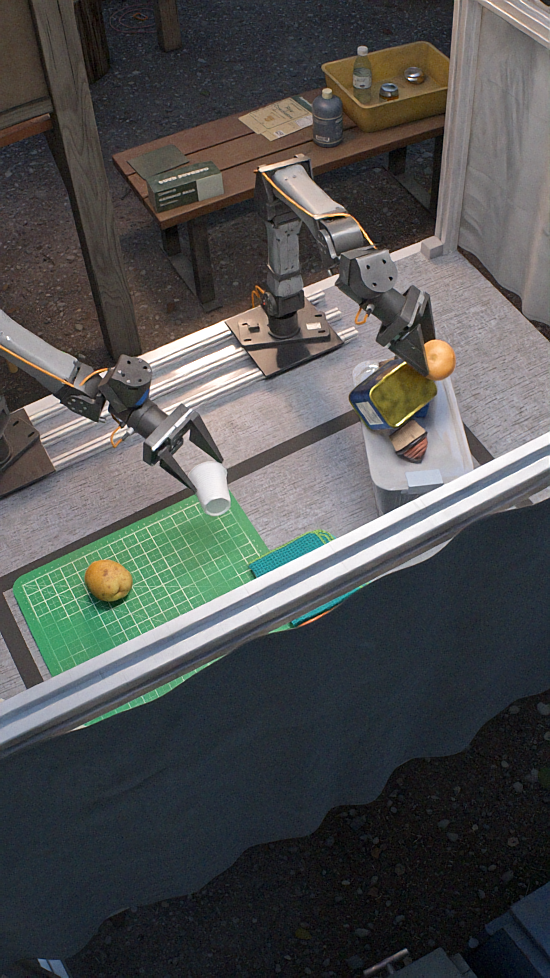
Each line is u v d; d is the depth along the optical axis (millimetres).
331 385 2022
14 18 2175
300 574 954
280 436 1953
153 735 937
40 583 1782
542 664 1511
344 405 1990
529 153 1850
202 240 3125
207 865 1388
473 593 1114
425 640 1132
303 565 953
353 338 2086
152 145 3165
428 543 989
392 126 3165
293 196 1623
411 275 2202
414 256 2238
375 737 1294
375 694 1175
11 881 1053
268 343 2052
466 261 2223
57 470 1926
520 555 1059
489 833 2293
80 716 898
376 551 958
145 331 3305
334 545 964
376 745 1320
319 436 1948
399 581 962
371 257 1479
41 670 1684
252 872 2272
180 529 1836
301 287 1928
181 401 1990
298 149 3110
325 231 1536
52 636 1719
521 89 1778
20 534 1849
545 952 1262
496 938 1394
